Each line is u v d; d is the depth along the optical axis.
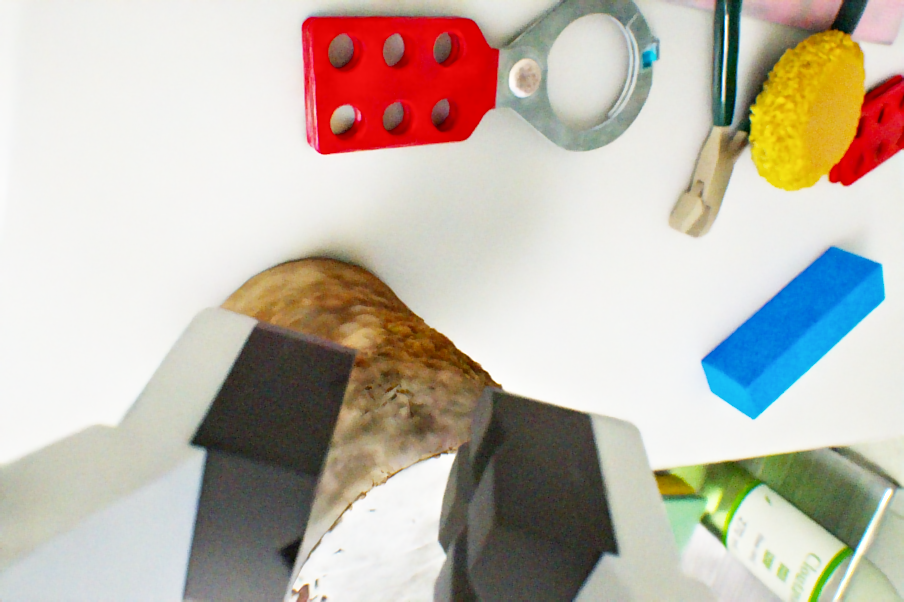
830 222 0.317
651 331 0.281
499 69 0.194
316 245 0.193
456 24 0.180
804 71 0.225
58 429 0.176
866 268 0.304
